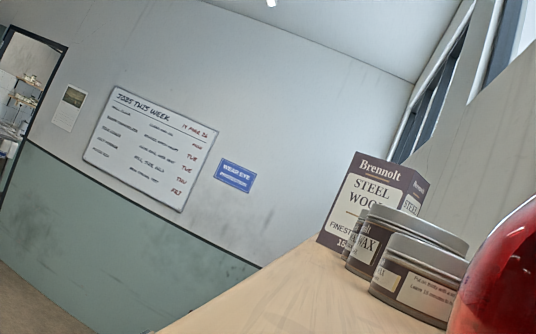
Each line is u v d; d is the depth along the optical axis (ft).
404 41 8.959
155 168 11.511
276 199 11.047
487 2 3.873
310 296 0.565
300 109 11.260
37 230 11.820
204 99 11.624
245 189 11.163
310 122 11.184
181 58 11.869
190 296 11.003
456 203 2.504
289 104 11.313
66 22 12.615
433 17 7.414
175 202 11.323
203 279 11.018
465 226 2.125
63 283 11.504
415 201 2.026
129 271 11.293
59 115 12.167
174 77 11.821
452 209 2.541
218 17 11.892
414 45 8.897
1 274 10.980
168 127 11.608
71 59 12.383
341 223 2.097
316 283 0.714
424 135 6.447
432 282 0.792
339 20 9.513
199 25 11.934
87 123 12.009
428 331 0.682
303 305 0.486
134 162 11.611
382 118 10.963
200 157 11.388
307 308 0.479
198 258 11.103
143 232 11.376
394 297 0.826
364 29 9.358
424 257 0.815
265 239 10.955
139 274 11.247
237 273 10.930
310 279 0.731
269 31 11.642
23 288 11.083
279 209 11.006
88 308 11.314
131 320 11.116
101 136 11.845
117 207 11.560
